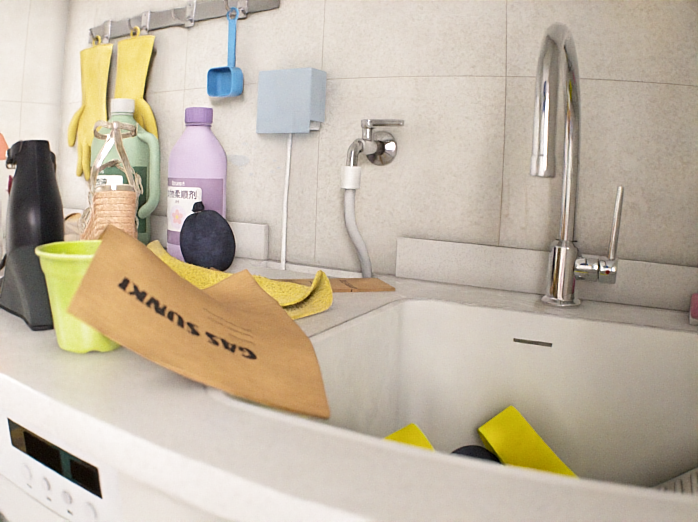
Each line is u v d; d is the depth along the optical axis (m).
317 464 0.312
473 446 0.642
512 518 0.258
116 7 1.153
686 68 0.689
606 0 0.727
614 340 0.647
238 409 0.381
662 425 0.622
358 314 0.660
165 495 0.381
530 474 0.304
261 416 0.373
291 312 0.640
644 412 0.632
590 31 0.744
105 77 1.124
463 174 0.855
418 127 0.879
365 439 0.349
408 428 0.581
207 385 0.425
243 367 0.455
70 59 1.238
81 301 0.388
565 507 0.265
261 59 0.993
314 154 0.965
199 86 1.062
